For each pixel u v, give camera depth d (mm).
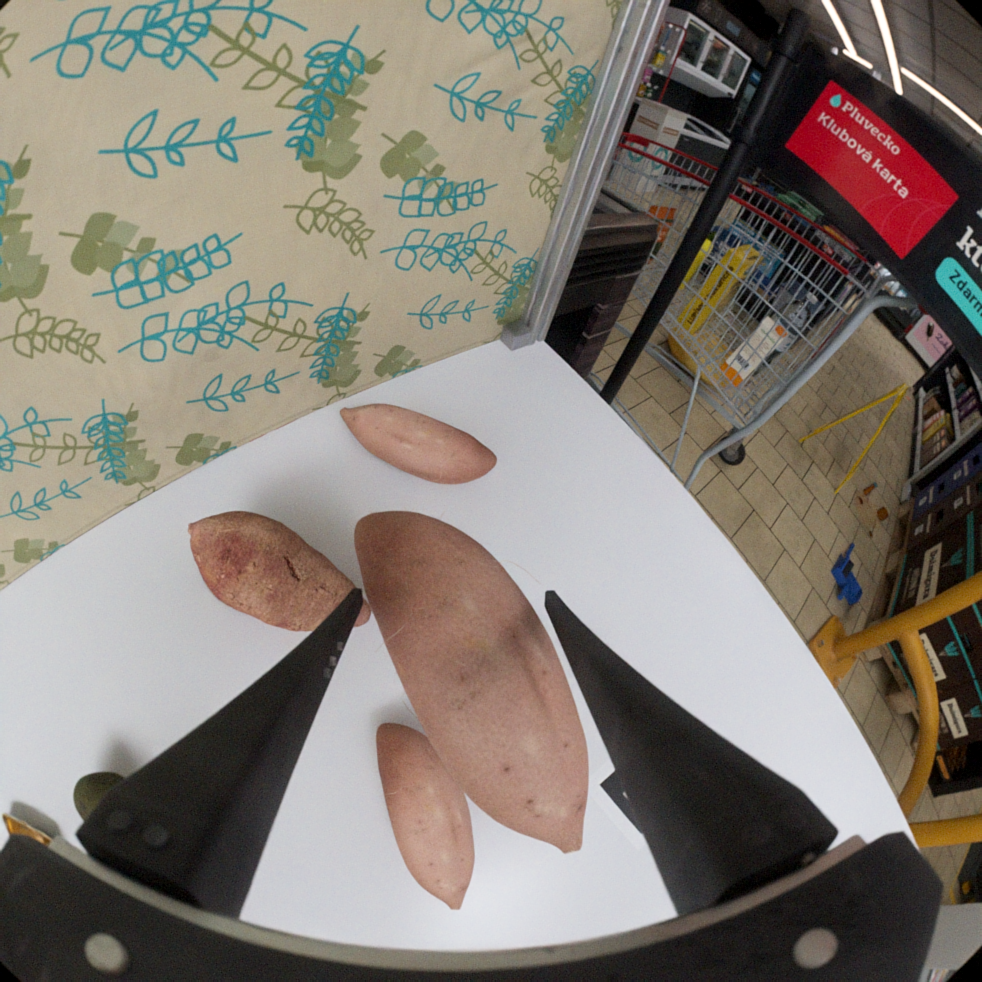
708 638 394
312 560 309
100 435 271
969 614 758
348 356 418
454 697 130
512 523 423
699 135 3030
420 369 506
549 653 147
